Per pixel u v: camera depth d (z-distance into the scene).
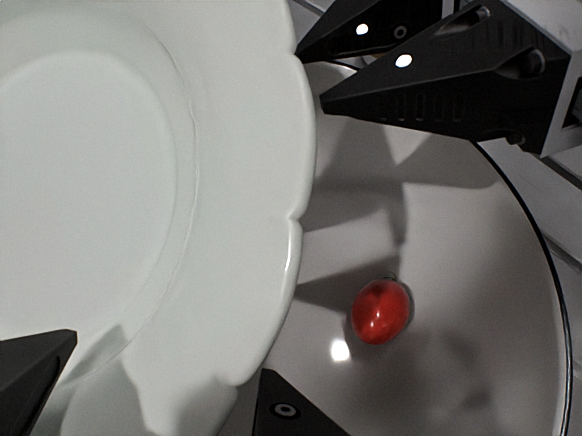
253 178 0.120
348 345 0.249
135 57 0.169
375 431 0.228
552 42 0.118
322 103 0.152
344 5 0.172
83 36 0.177
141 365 0.127
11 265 0.176
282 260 0.113
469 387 0.228
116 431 0.122
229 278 0.119
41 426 0.134
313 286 0.264
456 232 0.256
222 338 0.116
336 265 0.270
